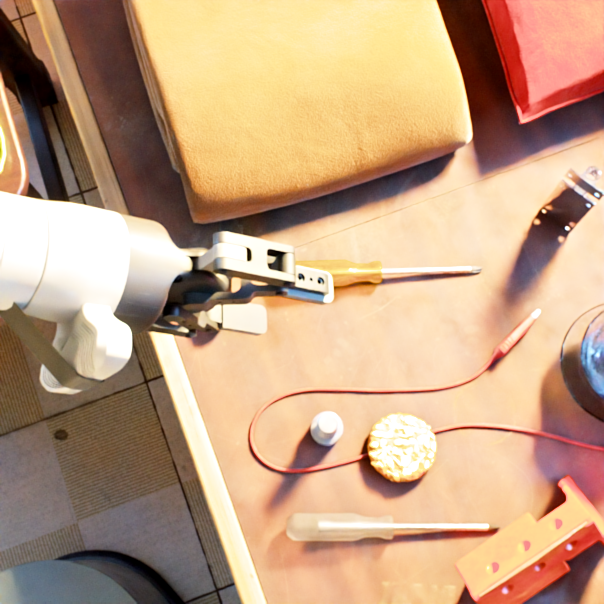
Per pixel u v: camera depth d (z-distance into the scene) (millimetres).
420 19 1069
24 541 1570
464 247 1115
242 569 1048
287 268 713
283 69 1054
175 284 713
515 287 1104
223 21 1087
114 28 1185
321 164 1075
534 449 1066
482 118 1147
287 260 715
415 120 1064
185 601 1543
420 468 1049
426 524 1044
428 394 1082
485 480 1061
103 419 1607
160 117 1122
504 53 1096
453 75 1059
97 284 677
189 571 1553
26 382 1623
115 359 655
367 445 1072
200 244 1125
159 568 1555
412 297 1105
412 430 1055
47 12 1191
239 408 1085
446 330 1096
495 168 1134
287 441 1076
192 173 1058
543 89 1068
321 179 1082
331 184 1090
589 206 1030
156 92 1065
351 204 1130
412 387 1084
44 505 1581
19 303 669
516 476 1061
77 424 1606
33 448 1600
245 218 1130
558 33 1055
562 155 1135
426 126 1068
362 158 1077
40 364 1629
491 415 1075
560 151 1136
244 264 694
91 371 666
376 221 1125
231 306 811
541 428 1071
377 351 1094
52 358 680
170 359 1098
